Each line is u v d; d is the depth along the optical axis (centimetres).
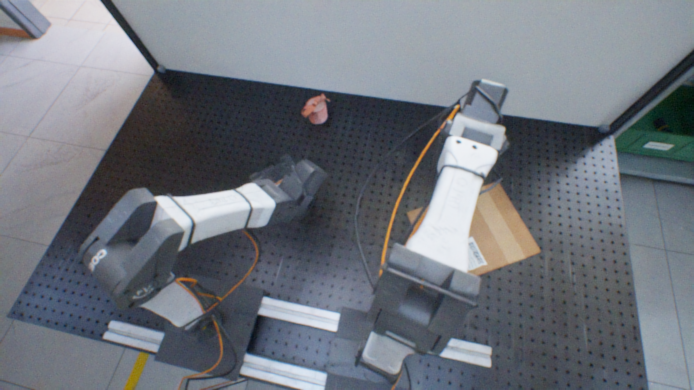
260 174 72.1
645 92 82.4
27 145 199.6
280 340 76.0
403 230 85.8
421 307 35.3
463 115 44.2
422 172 92.7
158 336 73.7
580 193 87.9
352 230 86.4
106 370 145.5
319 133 99.8
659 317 144.7
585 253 81.2
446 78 91.8
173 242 38.8
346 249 84.3
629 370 70.4
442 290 30.3
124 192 94.2
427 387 70.8
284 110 104.1
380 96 104.0
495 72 86.5
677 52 71.7
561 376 70.5
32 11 232.0
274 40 92.4
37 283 84.1
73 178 188.3
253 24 88.9
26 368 147.3
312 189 64.6
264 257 84.4
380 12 77.9
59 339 151.9
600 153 92.7
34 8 232.8
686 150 145.4
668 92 109.4
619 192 87.6
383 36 83.7
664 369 136.4
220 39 96.3
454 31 78.3
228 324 72.6
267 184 58.9
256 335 76.6
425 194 89.8
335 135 99.3
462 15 74.3
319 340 76.1
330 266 82.7
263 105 105.3
